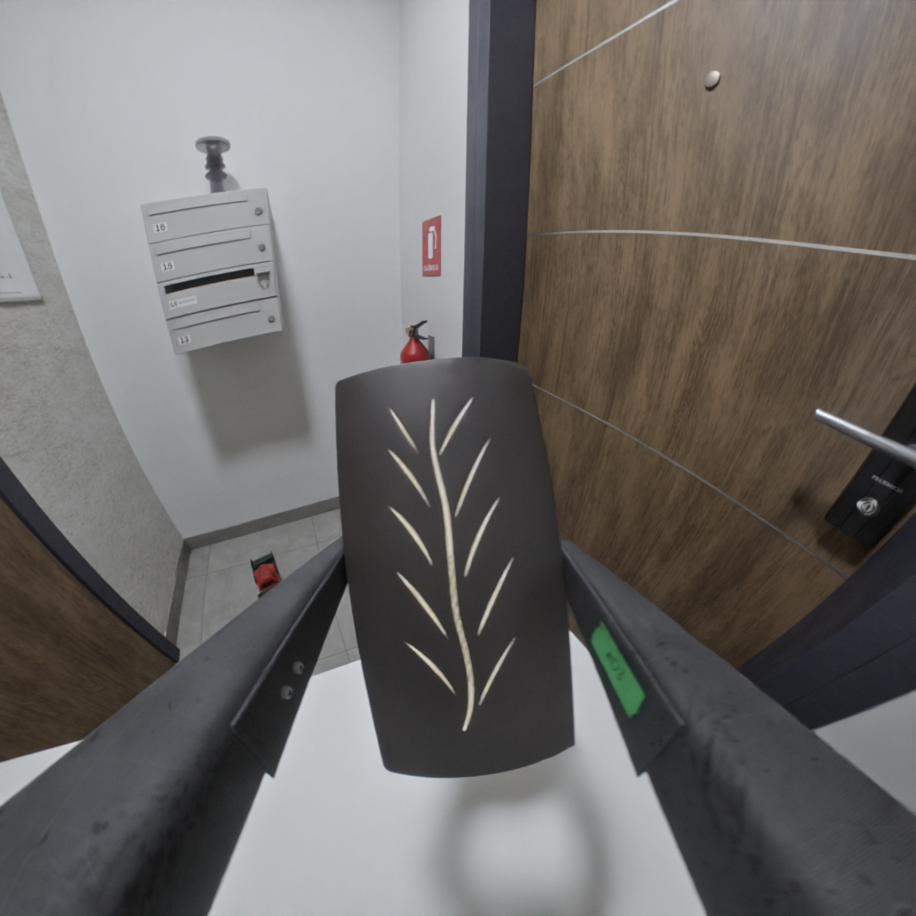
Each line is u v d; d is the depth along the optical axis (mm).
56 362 560
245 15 432
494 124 501
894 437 192
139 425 940
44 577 414
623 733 50
